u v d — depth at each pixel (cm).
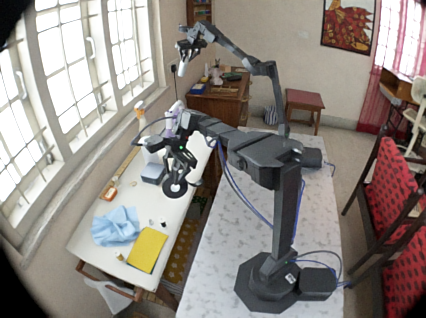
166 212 78.3
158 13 110.7
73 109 80.7
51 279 50.2
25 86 47.2
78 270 58.9
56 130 62.8
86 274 58.4
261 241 67.4
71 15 62.8
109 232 67.5
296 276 49.1
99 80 92.0
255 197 82.9
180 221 76.1
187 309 48.4
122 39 103.9
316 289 47.4
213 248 65.5
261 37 228.5
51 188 61.5
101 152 83.9
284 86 258.9
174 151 61.3
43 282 45.6
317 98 232.7
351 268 115.5
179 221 75.6
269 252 63.0
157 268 59.9
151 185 89.1
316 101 225.9
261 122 279.6
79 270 59.0
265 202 80.8
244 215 76.2
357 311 93.3
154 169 90.1
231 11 215.7
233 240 68.0
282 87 260.3
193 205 149.2
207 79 199.3
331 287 47.1
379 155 115.6
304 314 45.6
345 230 149.0
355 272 118.2
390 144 101.5
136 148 108.9
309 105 218.9
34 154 60.4
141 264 59.9
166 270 81.7
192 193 87.8
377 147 117.7
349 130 268.1
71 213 67.5
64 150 68.2
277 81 80.3
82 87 83.9
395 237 95.0
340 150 232.6
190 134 64.0
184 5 140.9
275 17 210.4
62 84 70.7
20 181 47.7
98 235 65.6
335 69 229.6
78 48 74.4
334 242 64.5
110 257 60.7
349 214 161.2
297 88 256.5
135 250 63.7
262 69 76.4
